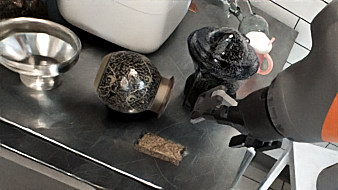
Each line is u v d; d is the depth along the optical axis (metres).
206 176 0.663
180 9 0.823
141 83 0.599
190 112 0.752
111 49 0.766
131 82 0.588
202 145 0.708
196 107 0.438
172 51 0.859
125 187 0.573
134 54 0.612
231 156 0.725
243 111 0.411
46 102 0.608
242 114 0.414
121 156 0.607
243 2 1.214
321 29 0.302
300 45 1.322
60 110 0.610
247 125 0.411
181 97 0.769
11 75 0.610
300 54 1.348
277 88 0.354
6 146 0.528
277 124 0.371
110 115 0.652
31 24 0.603
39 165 0.529
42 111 0.593
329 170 1.022
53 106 0.609
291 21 1.256
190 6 1.016
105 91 0.587
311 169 1.068
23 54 0.610
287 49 1.140
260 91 0.404
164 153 0.628
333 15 0.288
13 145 0.534
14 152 0.528
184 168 0.651
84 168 0.562
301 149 1.107
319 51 0.300
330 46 0.287
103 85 0.583
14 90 0.594
